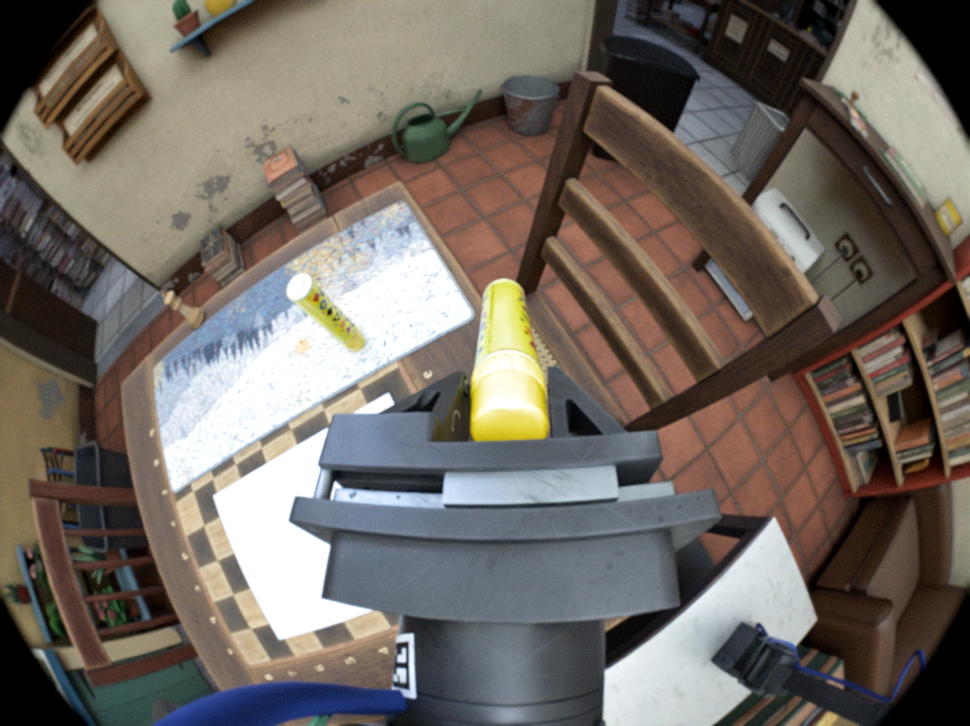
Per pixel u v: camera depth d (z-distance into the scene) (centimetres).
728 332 117.4
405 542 7.3
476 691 5.0
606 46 92.9
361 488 9.6
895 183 28.4
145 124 60.9
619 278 125.9
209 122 82.3
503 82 134.4
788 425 104.3
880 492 66.8
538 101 130.1
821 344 78.8
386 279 43.6
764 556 44.9
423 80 121.8
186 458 37.3
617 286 124.9
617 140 32.8
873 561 50.7
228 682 26.3
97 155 51.5
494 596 6.3
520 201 139.1
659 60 89.5
